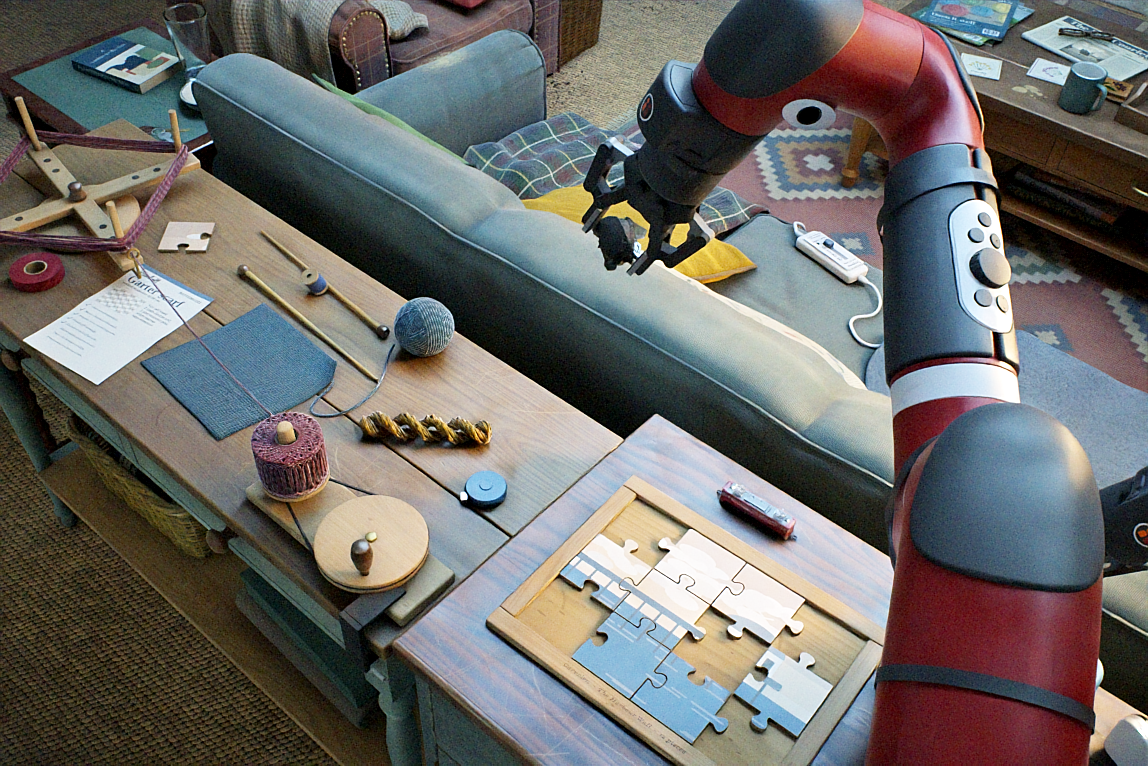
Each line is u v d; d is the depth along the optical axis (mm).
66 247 1548
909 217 825
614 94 3449
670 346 1398
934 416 758
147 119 2250
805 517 1214
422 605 1199
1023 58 2769
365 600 1185
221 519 1311
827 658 1084
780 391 1336
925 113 857
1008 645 535
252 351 1484
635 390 1477
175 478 1349
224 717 1924
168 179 1650
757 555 1163
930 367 772
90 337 1498
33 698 1939
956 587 556
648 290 1456
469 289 1615
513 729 1026
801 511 1220
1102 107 2610
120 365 1461
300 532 1253
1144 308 2778
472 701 1045
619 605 1114
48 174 1687
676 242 1970
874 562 1173
